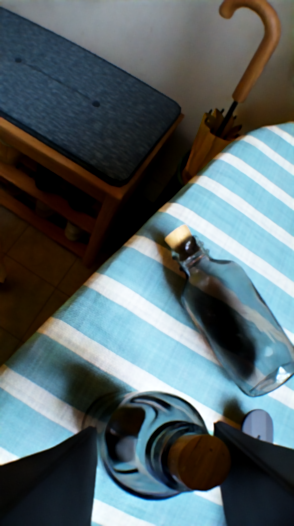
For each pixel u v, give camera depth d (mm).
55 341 177
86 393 172
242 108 840
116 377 179
